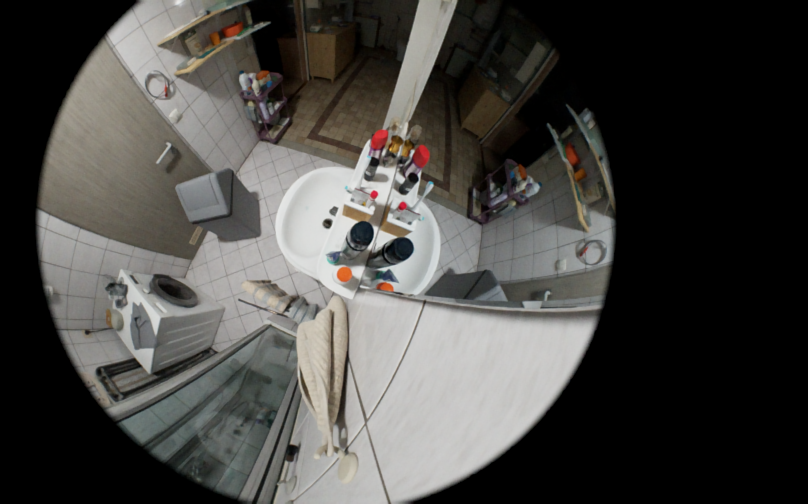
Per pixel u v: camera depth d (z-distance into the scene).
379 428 0.085
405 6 1.835
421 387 0.082
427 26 0.470
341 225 0.562
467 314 0.082
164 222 1.145
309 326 0.448
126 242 0.821
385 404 0.103
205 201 1.035
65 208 0.305
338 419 0.155
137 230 0.901
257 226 1.664
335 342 0.297
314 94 2.355
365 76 2.536
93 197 0.494
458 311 0.092
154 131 0.763
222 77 1.114
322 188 1.043
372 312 0.275
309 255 0.897
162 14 0.315
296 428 0.293
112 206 0.650
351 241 0.336
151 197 0.949
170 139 0.913
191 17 0.500
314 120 2.170
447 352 0.081
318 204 1.050
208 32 0.706
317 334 0.307
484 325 0.065
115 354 0.505
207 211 1.072
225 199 1.083
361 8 2.222
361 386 0.164
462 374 0.059
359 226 0.317
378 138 0.495
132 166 0.713
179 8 0.373
